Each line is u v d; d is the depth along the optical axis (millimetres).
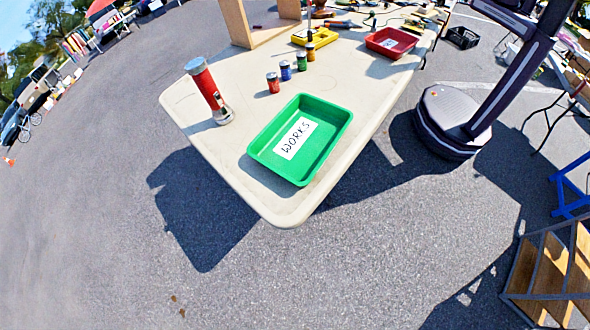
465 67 1659
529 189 855
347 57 605
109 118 1992
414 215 974
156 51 2968
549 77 1519
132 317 774
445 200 981
